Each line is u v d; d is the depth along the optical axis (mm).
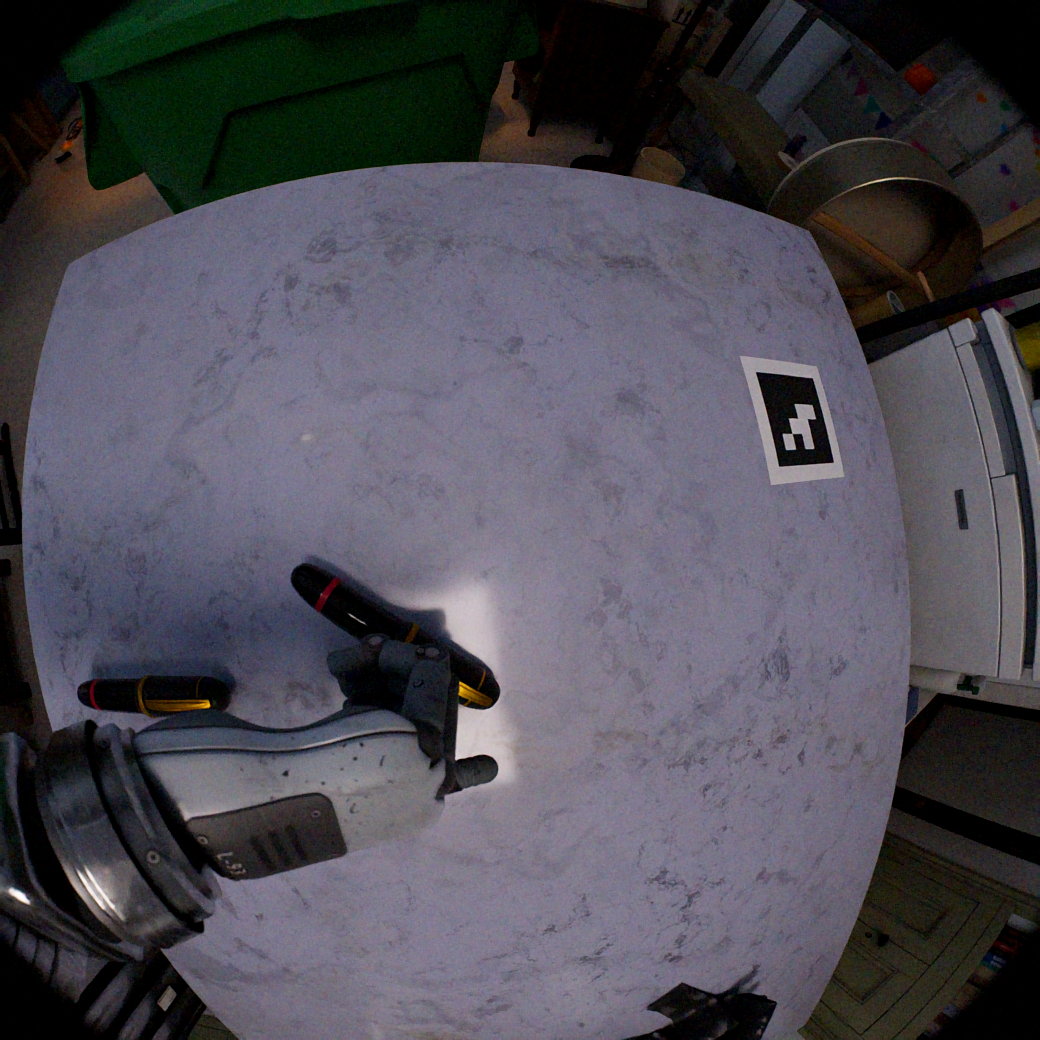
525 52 422
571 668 221
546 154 1108
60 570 162
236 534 193
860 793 265
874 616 276
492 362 228
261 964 156
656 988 210
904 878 693
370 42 206
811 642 257
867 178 330
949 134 248
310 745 88
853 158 337
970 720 1092
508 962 194
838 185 373
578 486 231
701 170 1260
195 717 80
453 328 225
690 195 278
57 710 150
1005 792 626
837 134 711
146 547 180
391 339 218
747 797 238
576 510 229
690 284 263
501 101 1109
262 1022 140
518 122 1107
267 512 197
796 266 297
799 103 761
